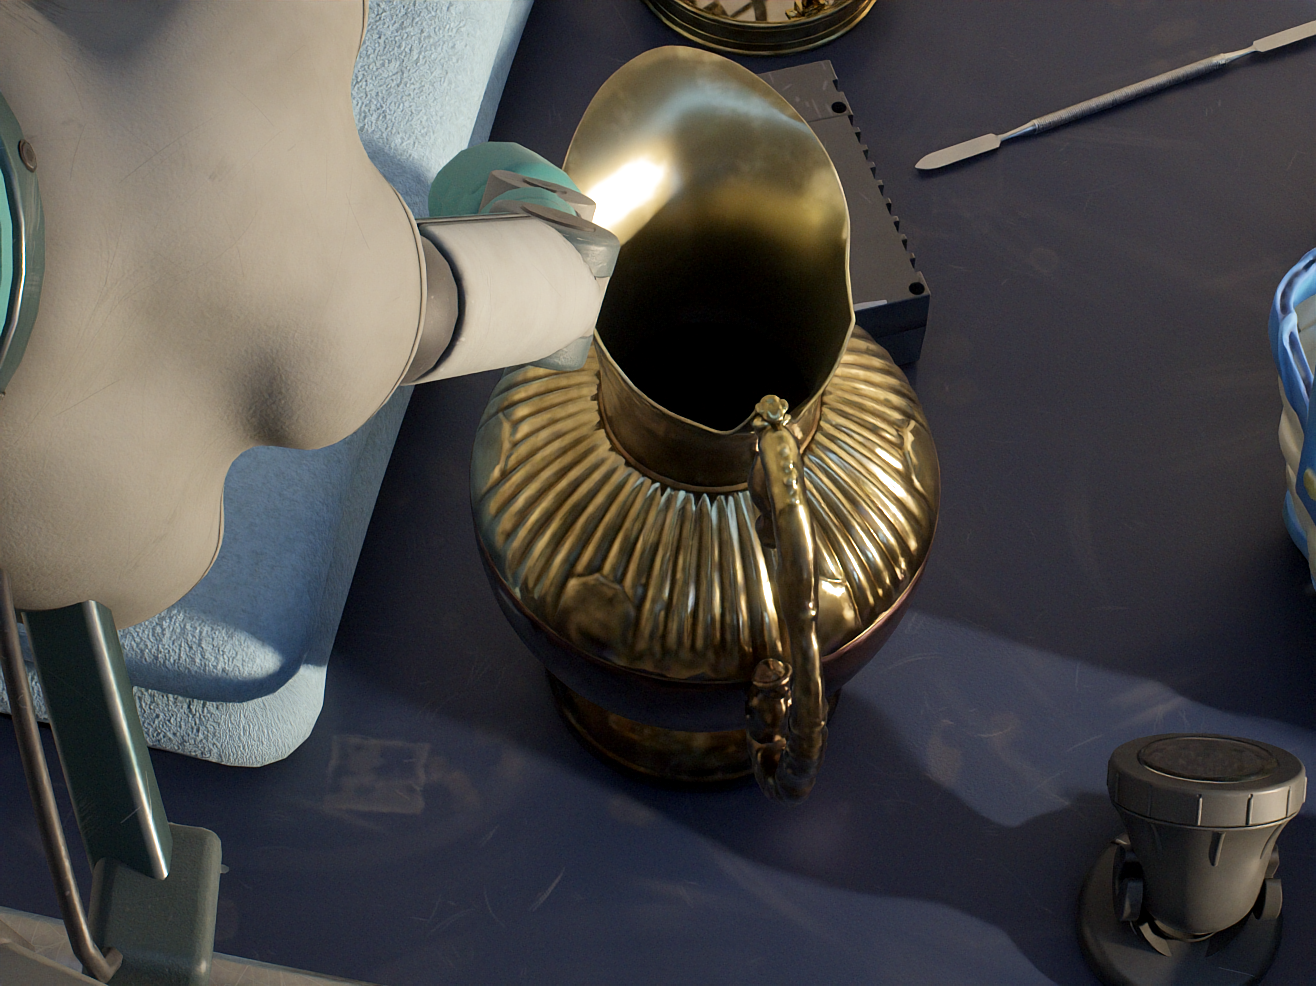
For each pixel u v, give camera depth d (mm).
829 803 871
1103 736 895
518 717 876
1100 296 999
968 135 1035
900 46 1058
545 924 836
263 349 362
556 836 854
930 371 975
